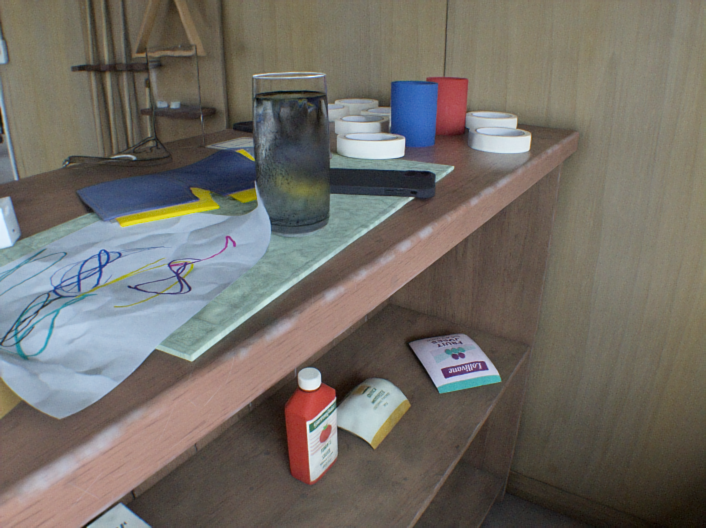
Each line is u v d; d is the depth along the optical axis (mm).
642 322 1090
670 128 932
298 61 1364
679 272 1011
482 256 1202
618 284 1094
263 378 332
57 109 2170
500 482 1383
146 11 1523
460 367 1089
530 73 1048
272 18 1361
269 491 815
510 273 1176
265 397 1032
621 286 1092
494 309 1232
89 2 1751
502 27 1045
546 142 902
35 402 247
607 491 1279
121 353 299
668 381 1096
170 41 1586
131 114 1799
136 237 466
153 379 280
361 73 1272
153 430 261
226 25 1459
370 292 426
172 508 775
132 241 457
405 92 815
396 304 1394
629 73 940
